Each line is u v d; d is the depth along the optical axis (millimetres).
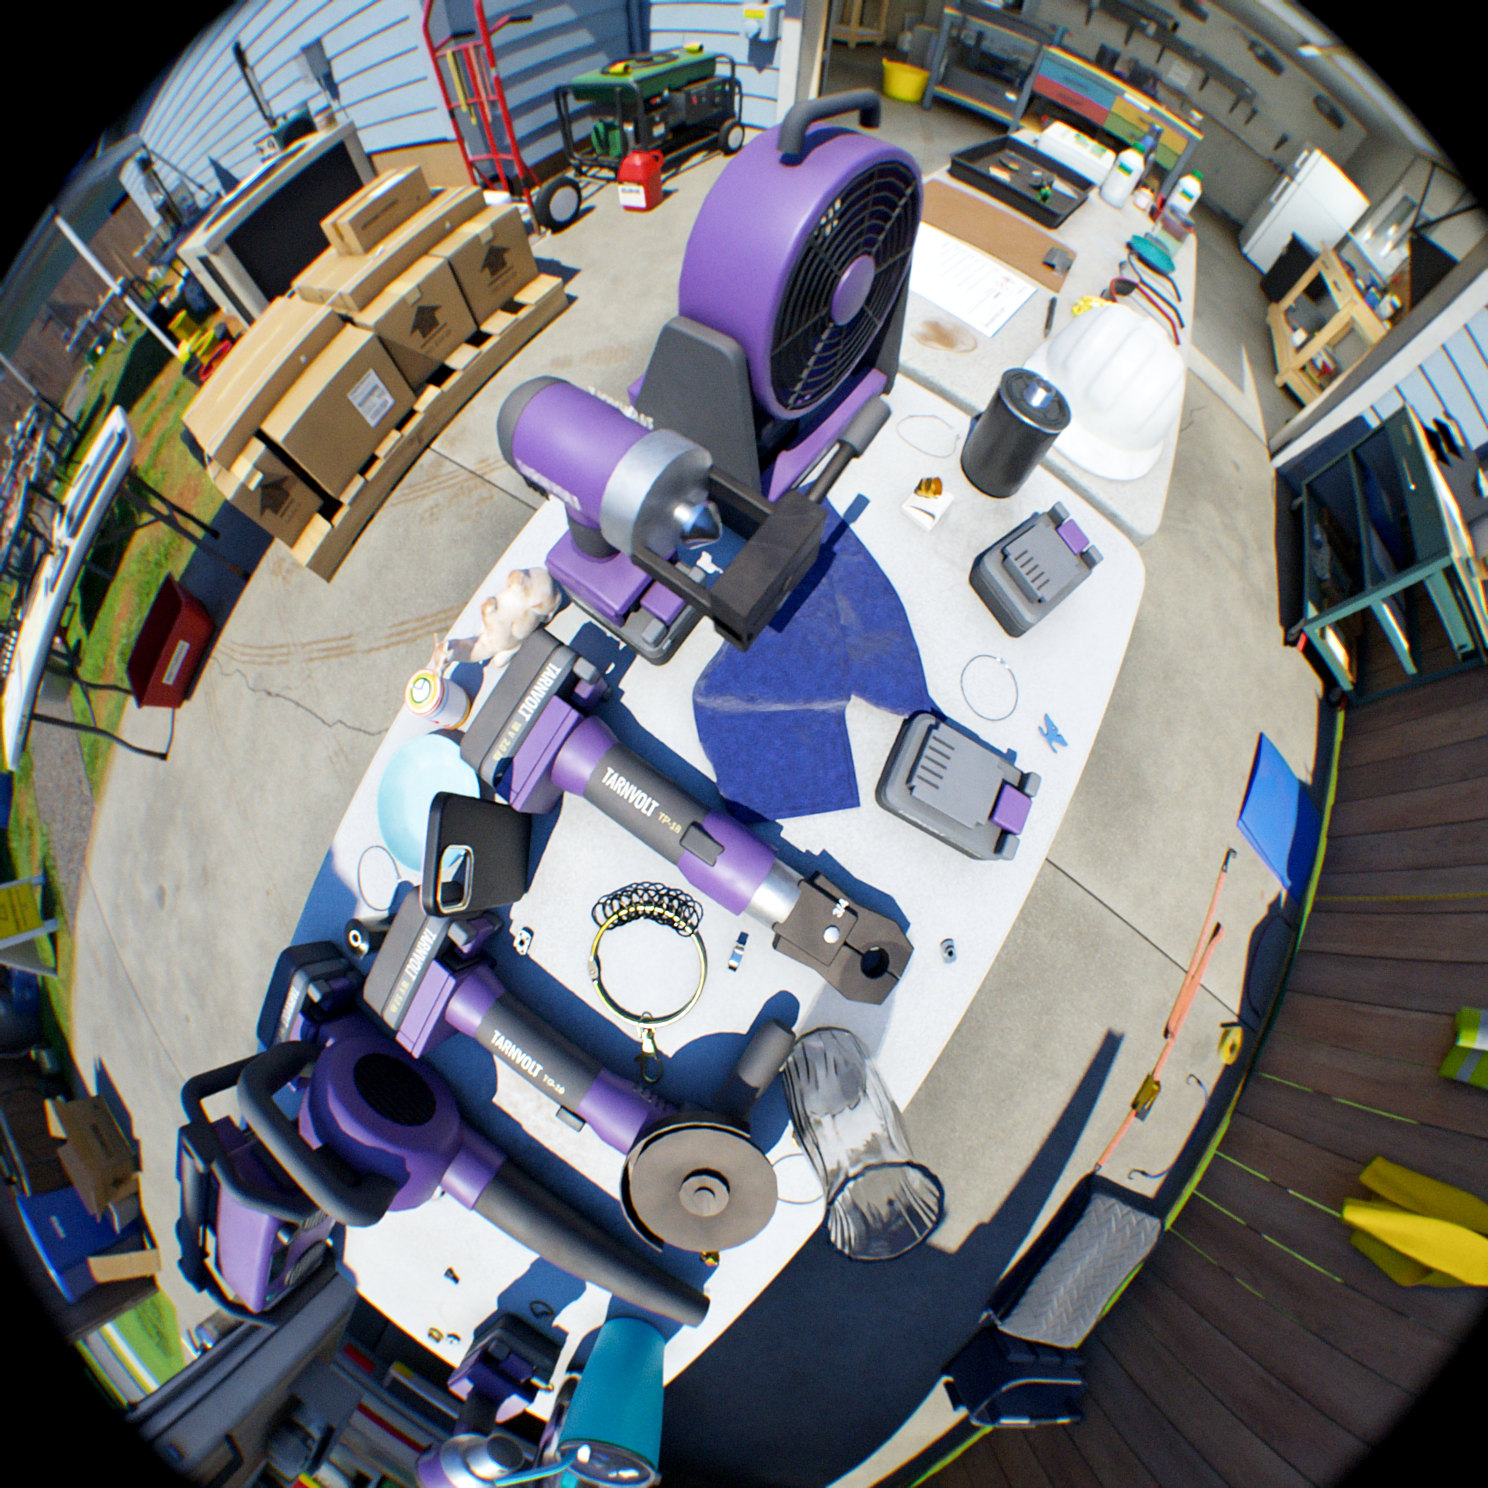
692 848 377
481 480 1281
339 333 889
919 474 501
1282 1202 683
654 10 898
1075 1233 954
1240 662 1323
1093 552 430
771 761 439
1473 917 462
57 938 891
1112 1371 733
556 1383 335
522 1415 842
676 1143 329
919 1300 1004
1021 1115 1099
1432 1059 440
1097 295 594
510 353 1330
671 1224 318
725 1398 919
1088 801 1223
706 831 384
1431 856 697
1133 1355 726
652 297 1415
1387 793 965
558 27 795
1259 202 1885
